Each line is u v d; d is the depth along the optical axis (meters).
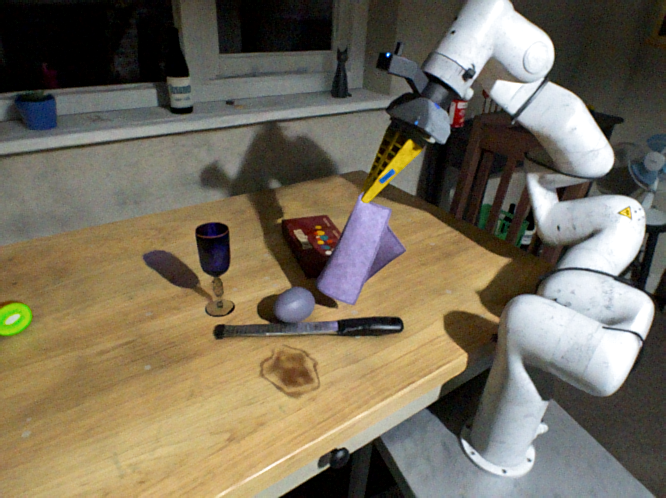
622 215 0.745
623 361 0.553
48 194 1.072
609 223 0.752
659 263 2.204
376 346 0.715
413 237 1.043
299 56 1.478
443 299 0.834
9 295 0.783
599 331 0.578
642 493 0.715
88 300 0.782
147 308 0.771
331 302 0.811
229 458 0.532
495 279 0.903
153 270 0.873
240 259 0.924
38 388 0.608
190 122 1.152
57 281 0.826
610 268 0.720
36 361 0.651
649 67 2.022
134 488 0.494
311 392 0.627
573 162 0.747
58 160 1.052
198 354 0.681
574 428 0.822
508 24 0.588
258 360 0.676
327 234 0.963
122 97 1.207
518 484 0.722
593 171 0.756
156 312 0.762
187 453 0.535
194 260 0.912
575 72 2.164
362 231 0.699
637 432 1.507
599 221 0.764
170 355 0.676
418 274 0.905
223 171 1.316
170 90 1.168
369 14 1.529
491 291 0.865
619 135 2.202
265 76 1.420
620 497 0.708
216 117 1.192
